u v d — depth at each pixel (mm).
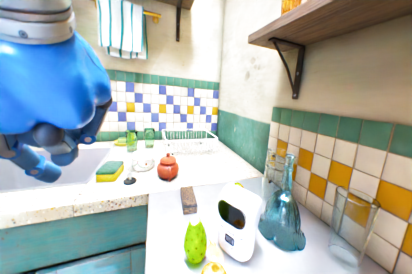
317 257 335
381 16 301
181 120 1077
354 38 373
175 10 951
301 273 301
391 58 315
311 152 471
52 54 117
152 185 540
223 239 325
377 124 329
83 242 492
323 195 436
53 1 107
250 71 774
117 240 530
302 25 362
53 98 122
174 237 354
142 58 881
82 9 796
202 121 1134
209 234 369
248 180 626
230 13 971
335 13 304
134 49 823
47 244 458
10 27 98
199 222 288
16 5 95
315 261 326
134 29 799
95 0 758
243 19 831
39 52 112
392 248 310
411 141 286
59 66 120
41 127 128
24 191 459
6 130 116
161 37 949
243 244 300
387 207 316
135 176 587
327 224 434
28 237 438
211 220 411
